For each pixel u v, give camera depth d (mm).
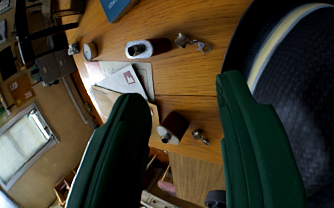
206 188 430
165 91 200
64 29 186
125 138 52
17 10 535
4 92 910
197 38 133
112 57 215
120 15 149
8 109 986
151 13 138
